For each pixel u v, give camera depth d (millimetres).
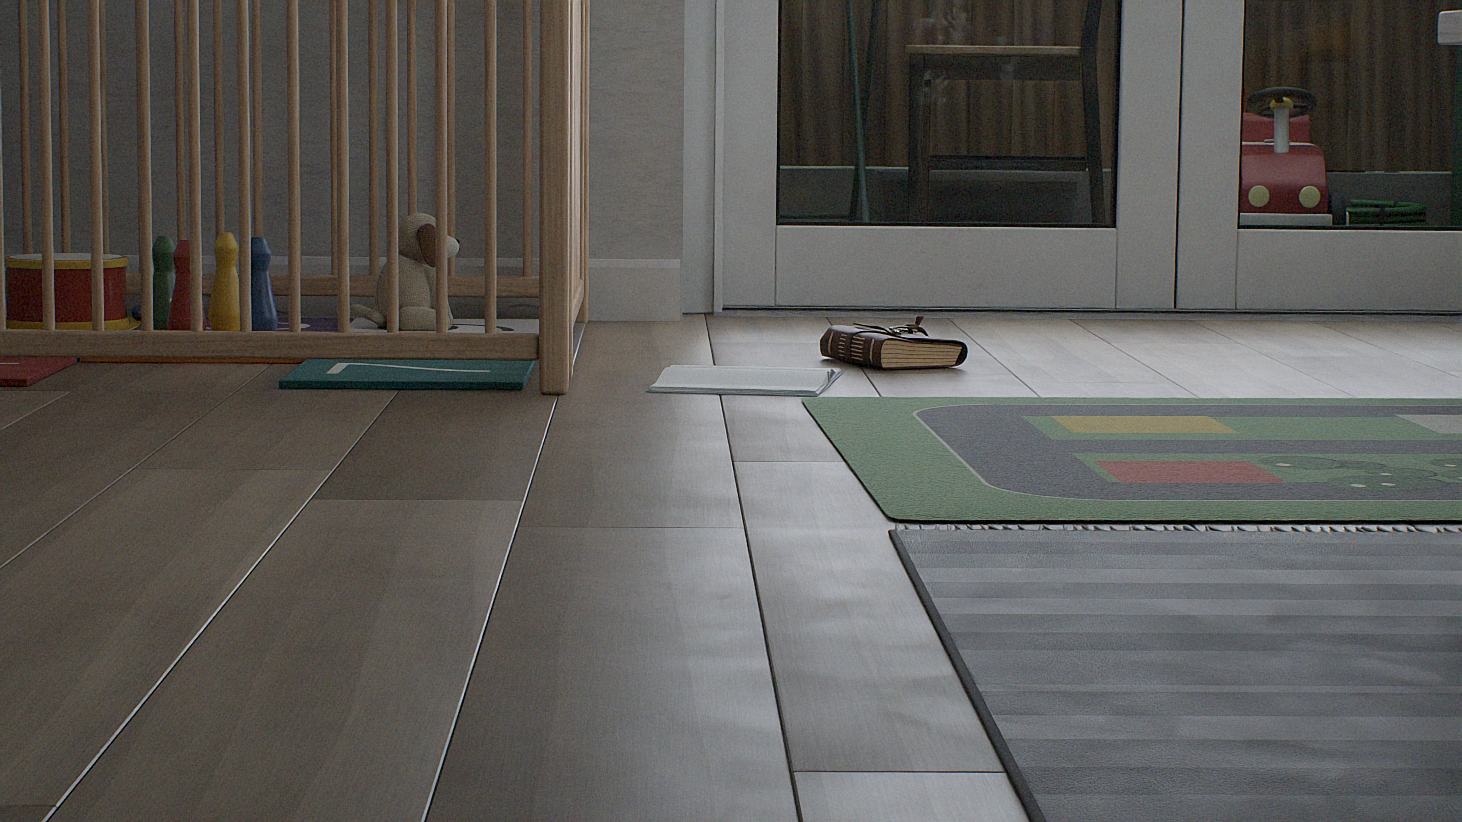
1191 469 2799
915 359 3784
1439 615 2055
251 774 1578
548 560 2279
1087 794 1532
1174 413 3265
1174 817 1486
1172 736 1669
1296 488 2676
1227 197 4645
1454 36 2181
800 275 4643
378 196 4473
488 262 3431
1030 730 1681
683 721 1718
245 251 3423
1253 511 2531
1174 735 1672
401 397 3406
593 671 1859
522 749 1643
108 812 1495
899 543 2350
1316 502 2589
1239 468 2809
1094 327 4448
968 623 2008
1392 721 1714
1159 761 1608
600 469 2805
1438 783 1564
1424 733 1683
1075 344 4163
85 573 2201
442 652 1915
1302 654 1911
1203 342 4213
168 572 2209
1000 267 4650
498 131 4465
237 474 2746
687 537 2399
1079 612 2053
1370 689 1803
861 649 1938
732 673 1856
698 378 3554
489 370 3622
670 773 1590
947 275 4649
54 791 1537
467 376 3549
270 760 1611
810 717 1732
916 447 2944
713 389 3484
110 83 4442
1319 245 4658
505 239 4485
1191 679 1828
